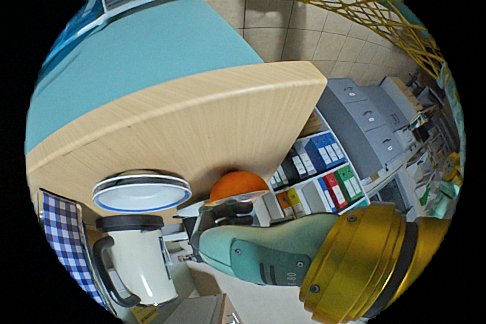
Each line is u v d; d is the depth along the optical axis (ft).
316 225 0.207
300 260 0.187
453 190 0.473
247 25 2.643
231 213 0.485
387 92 5.690
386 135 3.845
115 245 0.717
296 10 2.474
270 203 4.264
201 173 0.608
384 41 3.489
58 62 0.565
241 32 2.764
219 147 0.481
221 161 0.570
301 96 0.386
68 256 0.241
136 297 0.557
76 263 0.259
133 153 0.360
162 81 0.335
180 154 0.443
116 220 0.776
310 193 4.406
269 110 0.400
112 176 0.411
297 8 2.428
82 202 0.490
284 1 2.244
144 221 0.902
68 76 0.398
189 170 0.552
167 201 0.579
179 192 0.521
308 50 3.593
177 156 0.447
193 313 1.613
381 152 3.538
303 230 0.211
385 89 5.743
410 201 5.056
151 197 0.547
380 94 5.474
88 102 0.306
